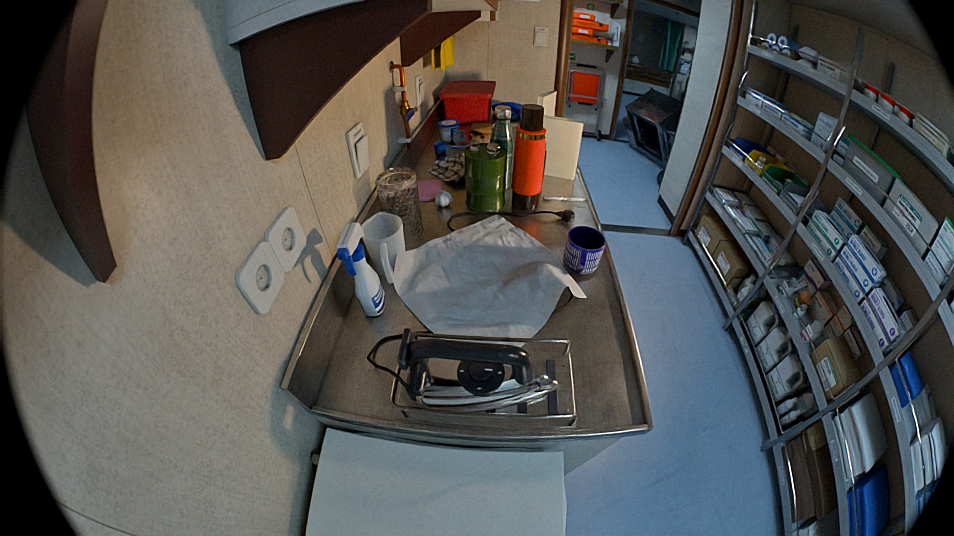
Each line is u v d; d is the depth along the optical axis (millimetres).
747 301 1447
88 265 92
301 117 322
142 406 142
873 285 568
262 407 354
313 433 488
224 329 295
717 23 1313
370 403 492
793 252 1396
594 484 1096
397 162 916
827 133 757
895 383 345
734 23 1092
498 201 882
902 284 491
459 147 1135
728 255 1701
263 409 355
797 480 718
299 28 238
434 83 1358
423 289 678
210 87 217
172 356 201
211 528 168
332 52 267
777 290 1238
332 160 566
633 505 998
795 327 1024
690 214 2182
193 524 143
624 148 3607
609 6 2524
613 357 567
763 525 728
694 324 1706
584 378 538
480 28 1398
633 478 1095
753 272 1612
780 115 1064
